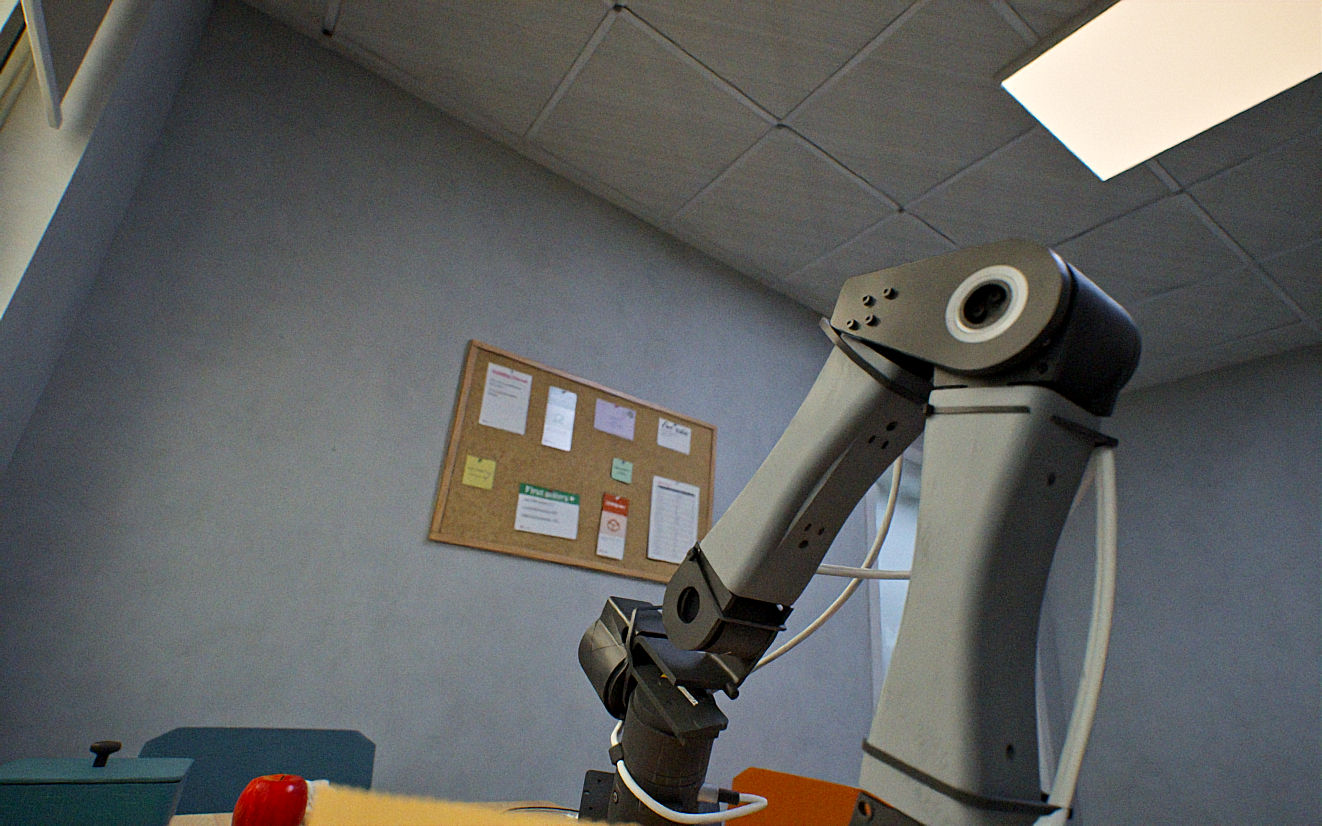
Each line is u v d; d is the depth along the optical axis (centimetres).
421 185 214.4
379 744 169.1
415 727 174.6
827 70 199.3
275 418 173.7
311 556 170.5
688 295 271.9
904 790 28.8
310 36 205.1
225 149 183.8
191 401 164.5
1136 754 326.6
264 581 163.7
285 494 170.7
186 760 78.1
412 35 201.0
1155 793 317.4
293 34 203.0
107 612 146.8
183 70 180.3
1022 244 30.3
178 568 155.2
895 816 29.1
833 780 252.0
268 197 186.8
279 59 198.6
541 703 194.9
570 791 193.7
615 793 45.8
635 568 223.2
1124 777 328.0
